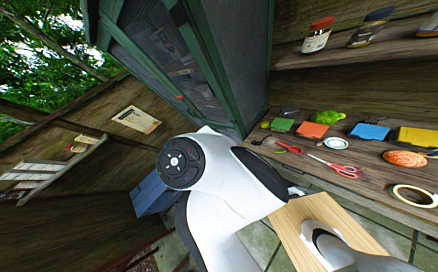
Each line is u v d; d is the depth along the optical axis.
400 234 0.756
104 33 0.474
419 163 0.406
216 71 0.370
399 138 0.454
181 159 0.093
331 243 0.357
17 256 0.603
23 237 0.674
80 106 0.850
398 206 0.387
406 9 0.306
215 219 0.111
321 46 0.372
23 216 0.759
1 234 0.644
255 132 0.823
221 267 0.102
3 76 3.281
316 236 0.418
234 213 0.106
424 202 0.370
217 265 0.103
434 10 0.289
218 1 0.271
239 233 1.070
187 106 0.888
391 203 0.396
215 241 0.114
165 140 1.585
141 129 1.224
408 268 0.229
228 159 0.108
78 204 1.013
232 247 0.122
